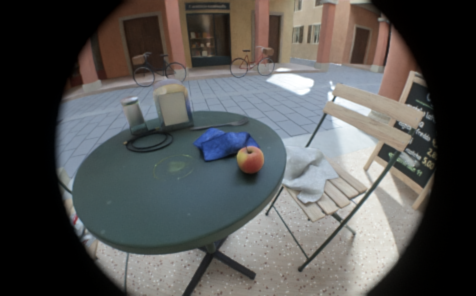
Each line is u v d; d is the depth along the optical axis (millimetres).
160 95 495
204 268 760
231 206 298
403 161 1146
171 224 266
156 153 447
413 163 1072
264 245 920
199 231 257
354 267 777
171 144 487
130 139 490
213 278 771
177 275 775
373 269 746
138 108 514
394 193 1192
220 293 712
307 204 620
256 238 958
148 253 241
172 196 318
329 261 821
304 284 735
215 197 316
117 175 369
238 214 284
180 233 253
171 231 255
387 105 570
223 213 286
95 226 251
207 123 612
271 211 1118
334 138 1958
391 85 1721
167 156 435
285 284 741
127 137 531
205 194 323
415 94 1042
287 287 729
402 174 1142
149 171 382
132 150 454
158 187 339
